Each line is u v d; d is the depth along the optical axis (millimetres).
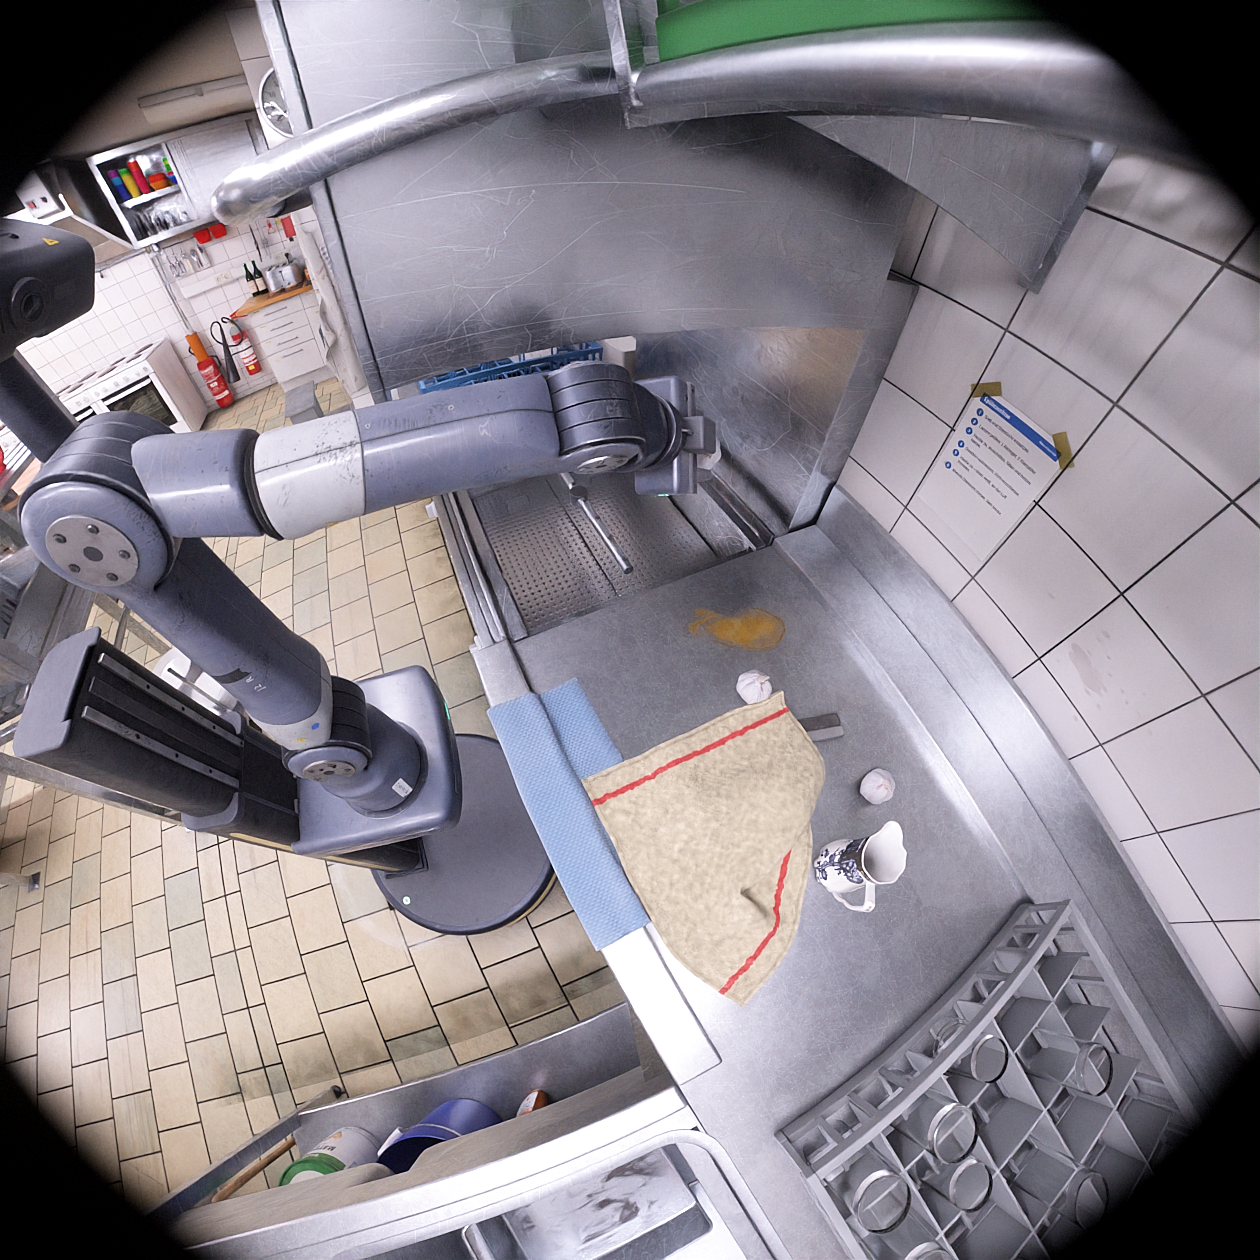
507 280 269
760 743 582
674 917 468
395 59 119
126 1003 772
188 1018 808
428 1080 736
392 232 202
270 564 1884
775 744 580
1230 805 249
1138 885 349
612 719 610
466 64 135
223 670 271
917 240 387
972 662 582
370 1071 852
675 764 556
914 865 500
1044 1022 333
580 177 221
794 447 694
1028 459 405
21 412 158
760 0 72
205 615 242
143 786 306
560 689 627
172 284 1964
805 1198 268
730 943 451
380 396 296
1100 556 358
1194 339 190
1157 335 216
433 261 232
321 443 209
